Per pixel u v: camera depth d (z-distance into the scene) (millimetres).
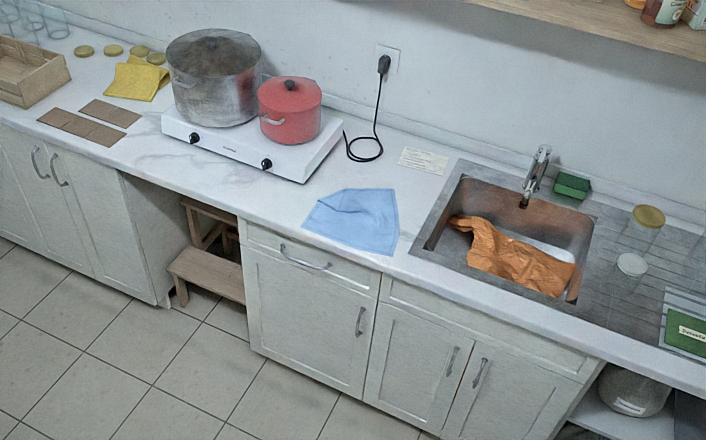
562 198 1824
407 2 1741
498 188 1860
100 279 2502
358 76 1982
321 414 2262
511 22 1647
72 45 2302
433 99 1913
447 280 1579
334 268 1760
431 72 1854
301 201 1763
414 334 1797
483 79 1793
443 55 1799
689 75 1534
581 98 1700
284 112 1716
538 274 1803
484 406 1879
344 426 2234
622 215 1785
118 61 2239
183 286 2493
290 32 1989
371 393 2127
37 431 2166
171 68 1759
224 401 2280
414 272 1592
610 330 1492
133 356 2396
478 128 1909
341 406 2289
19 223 2493
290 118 1733
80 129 1939
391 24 1809
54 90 2085
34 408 2225
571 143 1803
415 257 1630
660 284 1605
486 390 1819
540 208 1841
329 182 1828
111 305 2562
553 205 1813
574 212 1796
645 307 1546
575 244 1864
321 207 1748
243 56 1781
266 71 2143
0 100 2031
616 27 1332
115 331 2473
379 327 1842
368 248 1643
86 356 2386
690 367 1430
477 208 1949
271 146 1812
